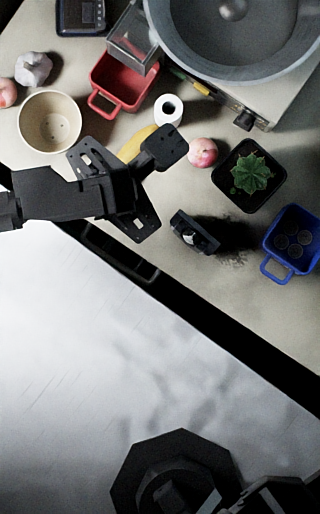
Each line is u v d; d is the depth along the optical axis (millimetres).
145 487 1315
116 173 1040
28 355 1399
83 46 1399
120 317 1399
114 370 1399
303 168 1397
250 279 1395
